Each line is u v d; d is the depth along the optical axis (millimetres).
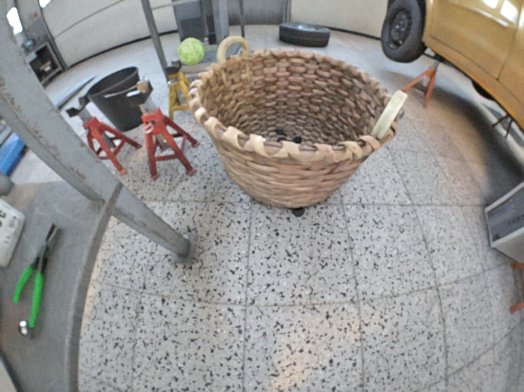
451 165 691
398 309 392
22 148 801
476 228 510
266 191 402
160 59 713
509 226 383
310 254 481
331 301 415
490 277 400
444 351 307
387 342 349
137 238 489
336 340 364
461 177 653
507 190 628
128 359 310
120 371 287
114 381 267
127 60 1551
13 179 622
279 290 431
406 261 462
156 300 402
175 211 542
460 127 914
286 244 496
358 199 576
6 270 120
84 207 189
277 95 604
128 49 1948
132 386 271
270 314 400
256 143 248
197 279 439
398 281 433
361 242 498
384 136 267
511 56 253
